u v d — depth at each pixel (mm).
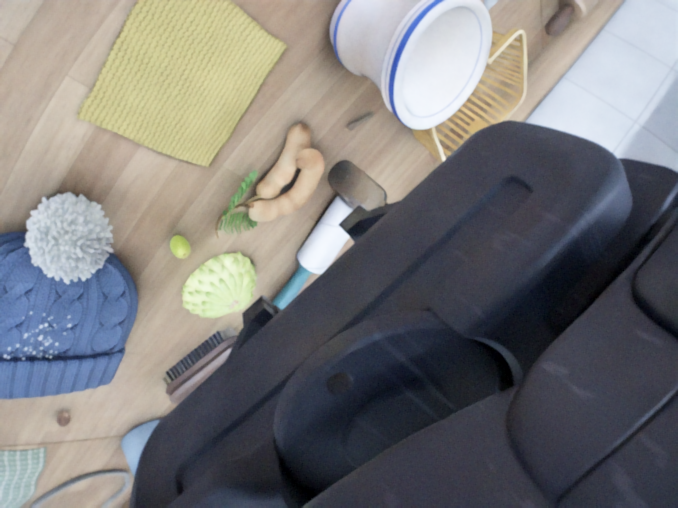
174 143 293
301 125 355
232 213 398
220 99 292
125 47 215
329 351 81
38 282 262
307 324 122
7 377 281
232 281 423
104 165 266
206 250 410
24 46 171
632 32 507
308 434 85
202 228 384
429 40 311
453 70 314
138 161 285
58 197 246
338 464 91
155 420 585
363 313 108
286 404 81
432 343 85
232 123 317
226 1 236
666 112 464
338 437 88
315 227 503
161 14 214
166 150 292
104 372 378
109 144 258
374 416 85
